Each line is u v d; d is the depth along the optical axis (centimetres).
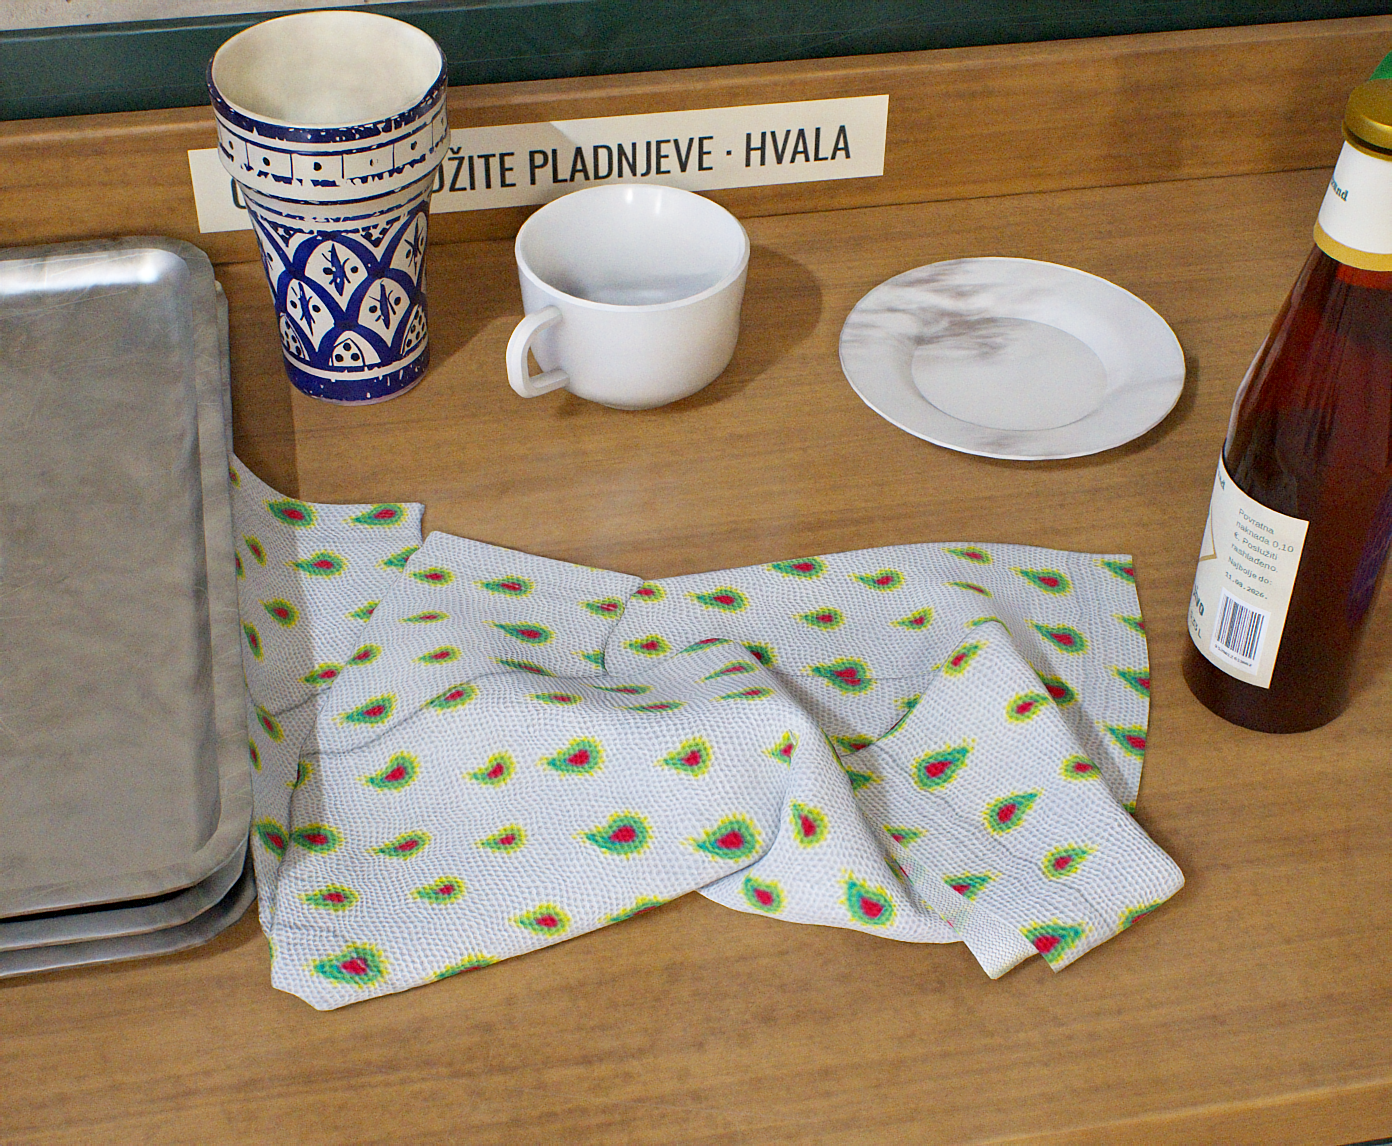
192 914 67.8
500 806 72.4
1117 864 70.2
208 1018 68.4
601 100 97.2
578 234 92.9
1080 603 82.8
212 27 93.7
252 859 71.1
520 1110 66.1
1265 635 75.3
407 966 68.6
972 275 97.0
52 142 93.7
